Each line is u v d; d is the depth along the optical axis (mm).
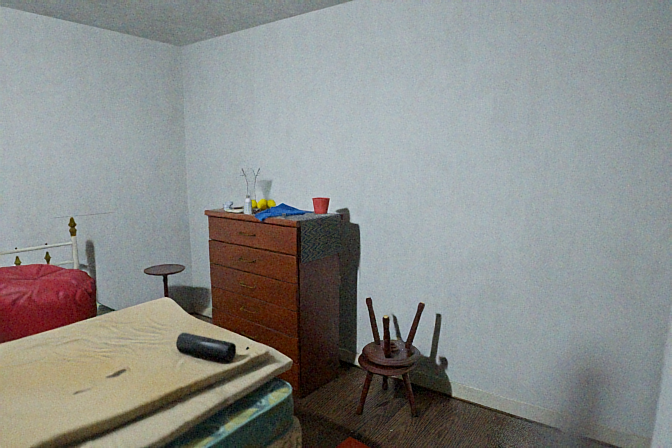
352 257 2859
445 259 2475
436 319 2555
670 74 1765
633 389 1989
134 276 3480
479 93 2247
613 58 1879
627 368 1994
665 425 901
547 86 2052
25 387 1347
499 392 2380
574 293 2095
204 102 3548
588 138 1978
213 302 2958
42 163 2857
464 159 2338
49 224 2927
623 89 1872
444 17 2302
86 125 3070
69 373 1473
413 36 2419
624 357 1997
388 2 2482
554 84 2033
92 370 1498
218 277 2882
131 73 3307
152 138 3504
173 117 3644
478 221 2335
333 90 2784
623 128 1891
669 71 1765
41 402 1261
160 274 3077
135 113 3365
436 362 2589
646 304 1920
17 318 1881
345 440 2139
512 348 2309
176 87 3640
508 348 2322
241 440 1433
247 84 3232
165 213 3665
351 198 2806
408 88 2478
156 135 3531
